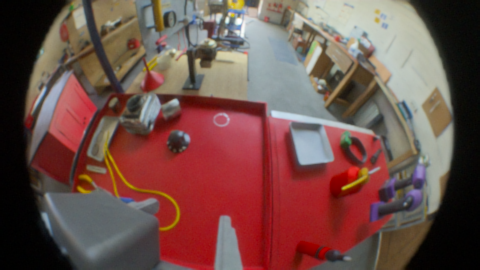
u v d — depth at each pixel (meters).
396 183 0.229
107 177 0.223
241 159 0.311
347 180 0.242
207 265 0.173
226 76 0.544
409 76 0.566
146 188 0.240
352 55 1.095
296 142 0.355
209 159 0.301
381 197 0.267
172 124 0.335
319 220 0.252
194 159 0.296
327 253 0.129
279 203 0.274
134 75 1.666
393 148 0.952
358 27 1.200
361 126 1.435
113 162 0.244
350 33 1.458
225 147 0.322
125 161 0.259
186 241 0.197
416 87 0.479
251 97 1.628
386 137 1.106
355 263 0.566
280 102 1.655
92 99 1.314
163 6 0.239
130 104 0.278
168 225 0.208
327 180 0.313
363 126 1.363
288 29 3.807
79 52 0.640
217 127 0.348
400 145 0.827
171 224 0.211
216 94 0.479
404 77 0.667
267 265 0.165
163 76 0.496
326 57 1.754
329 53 1.511
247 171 0.298
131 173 0.248
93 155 0.234
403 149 0.764
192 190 0.259
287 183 0.302
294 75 2.088
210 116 0.364
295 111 1.611
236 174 0.291
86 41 0.638
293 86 1.898
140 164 0.265
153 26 0.223
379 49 1.010
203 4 3.483
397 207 0.119
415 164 0.510
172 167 0.277
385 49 0.881
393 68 0.839
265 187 0.282
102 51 0.221
